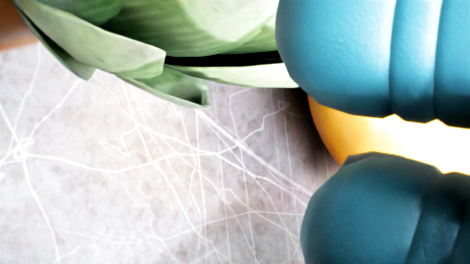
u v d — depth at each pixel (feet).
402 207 0.339
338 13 0.325
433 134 0.955
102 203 0.962
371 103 0.333
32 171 0.923
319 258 0.348
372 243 0.338
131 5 0.617
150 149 0.997
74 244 0.942
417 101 0.327
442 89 0.322
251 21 0.606
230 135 1.053
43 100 0.935
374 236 0.338
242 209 1.055
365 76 0.326
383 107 0.335
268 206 1.075
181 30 0.619
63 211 0.938
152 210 0.993
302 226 0.358
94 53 0.648
